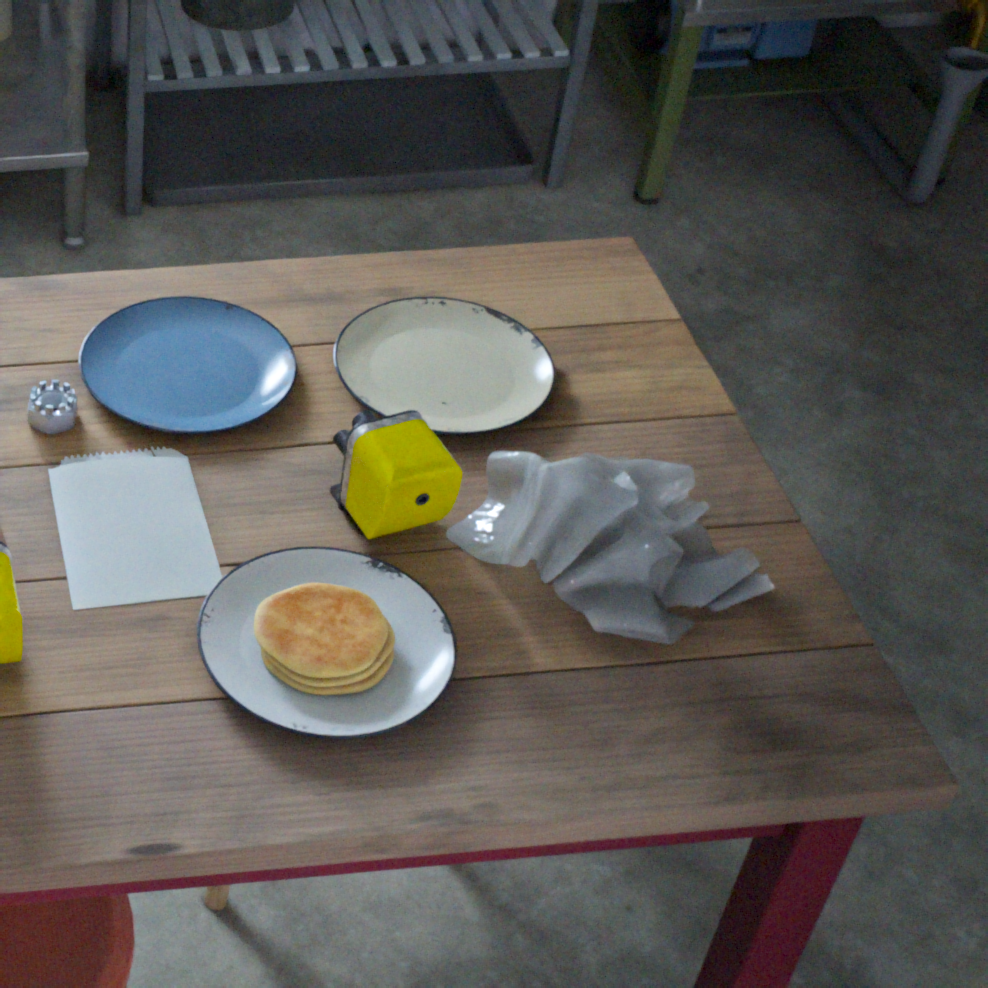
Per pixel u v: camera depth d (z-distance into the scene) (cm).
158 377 187.3
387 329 192.5
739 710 153.6
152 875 144.4
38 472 177.1
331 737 149.6
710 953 175.3
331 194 347.7
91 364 187.6
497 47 330.7
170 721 153.3
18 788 148.1
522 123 367.1
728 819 147.2
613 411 183.1
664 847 233.9
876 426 295.7
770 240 335.4
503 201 346.0
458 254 203.9
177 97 375.4
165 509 172.0
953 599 266.4
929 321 316.6
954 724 248.7
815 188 348.3
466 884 229.9
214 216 343.2
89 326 194.6
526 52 329.3
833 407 299.4
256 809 146.3
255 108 371.8
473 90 376.3
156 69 326.0
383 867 155.4
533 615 162.1
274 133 364.5
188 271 201.9
